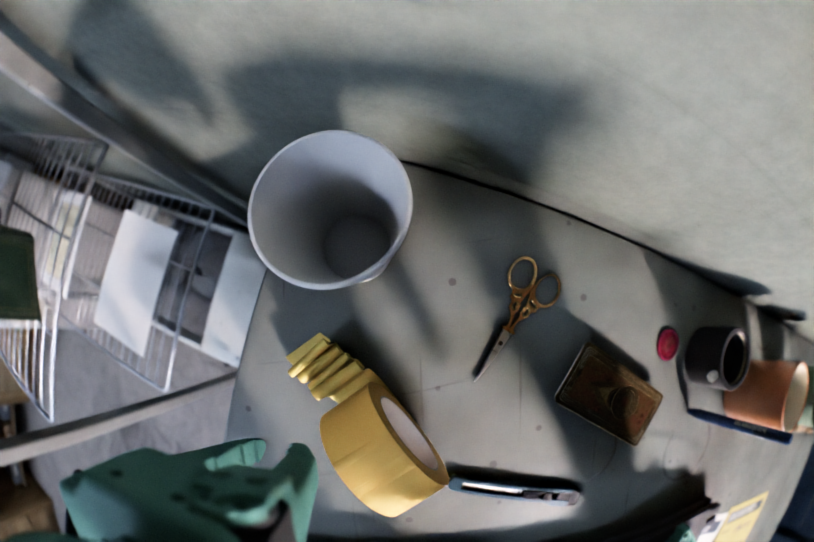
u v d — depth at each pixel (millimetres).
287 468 97
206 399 1148
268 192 158
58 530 913
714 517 197
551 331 251
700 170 134
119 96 225
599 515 231
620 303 254
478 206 261
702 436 239
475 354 248
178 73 184
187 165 461
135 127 316
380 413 175
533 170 218
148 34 131
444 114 187
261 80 188
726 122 92
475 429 241
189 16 120
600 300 254
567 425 242
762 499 221
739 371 206
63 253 542
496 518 231
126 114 274
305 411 240
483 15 104
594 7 79
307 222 212
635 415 230
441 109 183
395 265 254
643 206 201
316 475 109
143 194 1077
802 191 87
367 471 156
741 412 210
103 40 127
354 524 229
